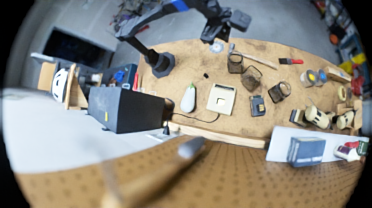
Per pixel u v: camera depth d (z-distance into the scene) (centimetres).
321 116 17.5
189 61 65.7
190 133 52.7
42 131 9.8
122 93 32.4
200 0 15.8
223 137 46.3
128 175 11.9
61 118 24.4
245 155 26.1
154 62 63.6
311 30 70.4
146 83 79.0
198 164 19.7
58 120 21.4
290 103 40.5
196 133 51.5
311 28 69.1
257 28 122.4
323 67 27.3
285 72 42.0
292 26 91.9
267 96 46.5
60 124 19.8
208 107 52.4
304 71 35.9
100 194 6.4
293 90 39.8
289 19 92.1
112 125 32.6
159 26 205.3
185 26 176.0
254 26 124.3
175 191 11.1
